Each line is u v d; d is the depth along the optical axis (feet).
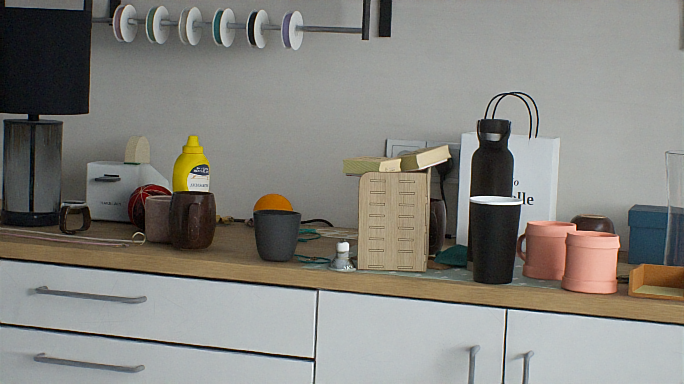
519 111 10.639
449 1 10.745
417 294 8.839
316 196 11.171
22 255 9.667
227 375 9.269
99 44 11.654
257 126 11.282
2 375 9.780
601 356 8.520
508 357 8.693
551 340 8.606
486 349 8.732
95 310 9.530
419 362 8.868
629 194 10.433
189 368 9.348
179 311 9.343
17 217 10.416
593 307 8.512
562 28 10.501
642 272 8.775
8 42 10.159
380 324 8.928
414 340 8.868
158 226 9.856
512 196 10.202
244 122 11.313
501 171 9.141
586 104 10.485
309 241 10.292
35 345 9.686
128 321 9.461
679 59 10.261
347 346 9.005
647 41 10.321
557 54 10.525
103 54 11.649
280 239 9.261
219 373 9.285
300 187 11.206
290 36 10.590
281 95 11.203
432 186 10.881
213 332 9.279
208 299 9.274
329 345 9.041
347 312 8.990
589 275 8.612
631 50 10.360
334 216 11.137
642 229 9.807
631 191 10.427
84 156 11.763
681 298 8.454
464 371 8.784
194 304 9.307
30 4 11.822
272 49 11.201
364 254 9.101
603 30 10.411
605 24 10.404
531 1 10.557
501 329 8.695
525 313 8.643
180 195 9.562
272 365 9.168
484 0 10.664
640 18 10.325
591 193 10.517
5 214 10.468
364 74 10.986
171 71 11.476
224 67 11.334
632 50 10.358
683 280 8.732
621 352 8.483
